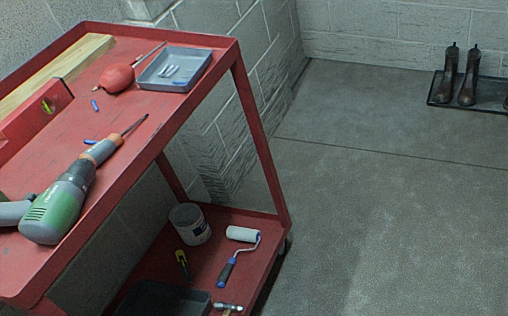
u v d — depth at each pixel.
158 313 1.452
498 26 2.322
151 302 1.477
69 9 1.163
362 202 1.961
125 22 1.346
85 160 0.825
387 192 1.999
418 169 2.091
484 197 1.982
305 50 2.663
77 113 0.986
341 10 2.427
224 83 1.745
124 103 1.009
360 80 2.542
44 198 0.744
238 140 1.921
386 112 2.359
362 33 2.505
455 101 2.417
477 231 1.862
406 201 1.966
